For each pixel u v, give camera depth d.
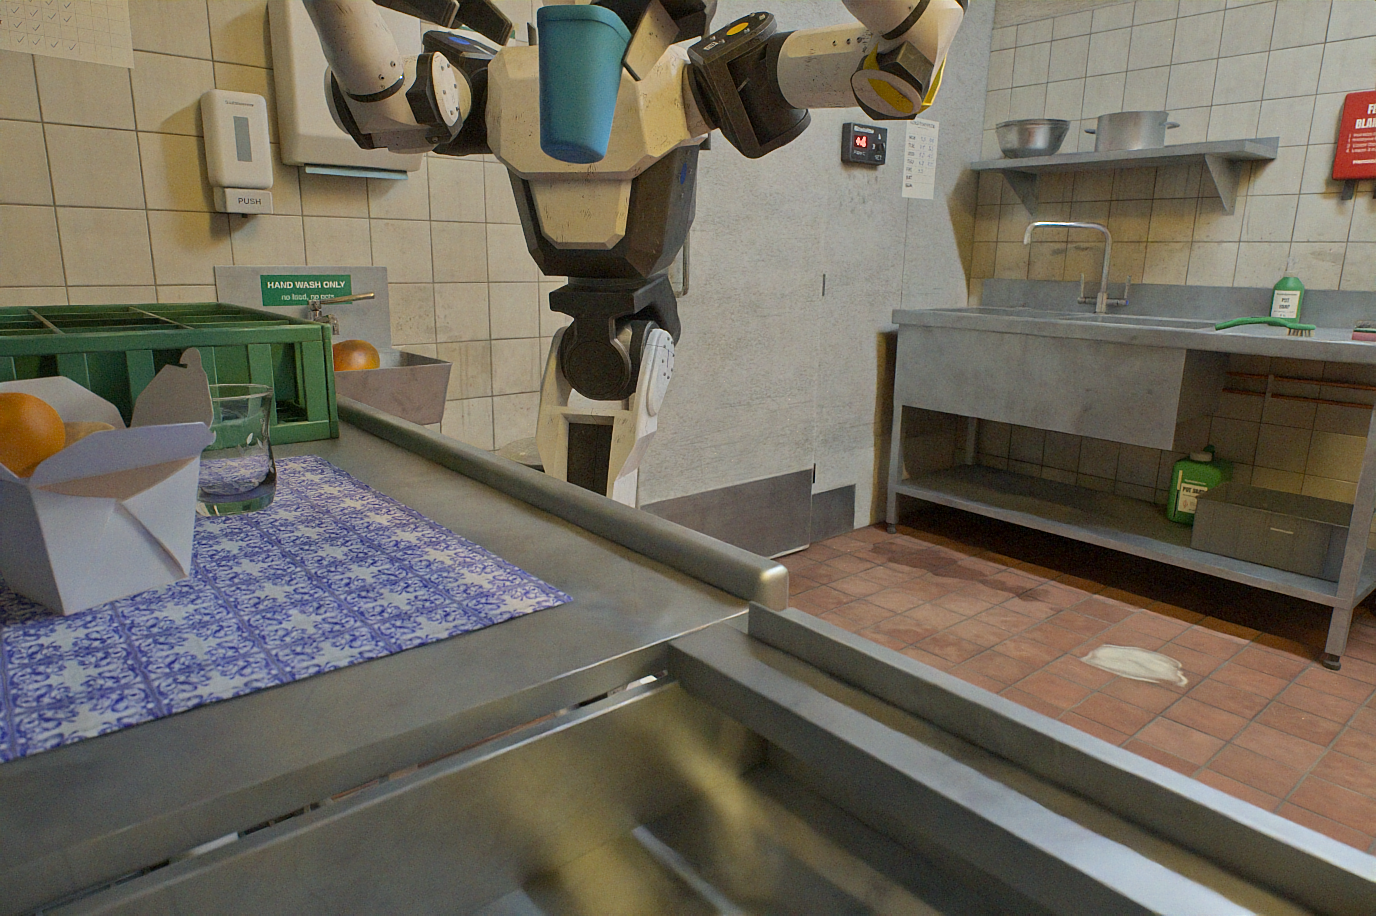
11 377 0.810
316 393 0.994
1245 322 2.502
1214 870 0.319
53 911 0.316
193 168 1.799
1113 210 3.262
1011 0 3.462
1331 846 0.330
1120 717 2.119
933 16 0.830
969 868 0.448
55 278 1.683
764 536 3.088
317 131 1.821
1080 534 2.881
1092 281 3.357
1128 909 0.306
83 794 0.352
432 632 0.503
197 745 0.388
